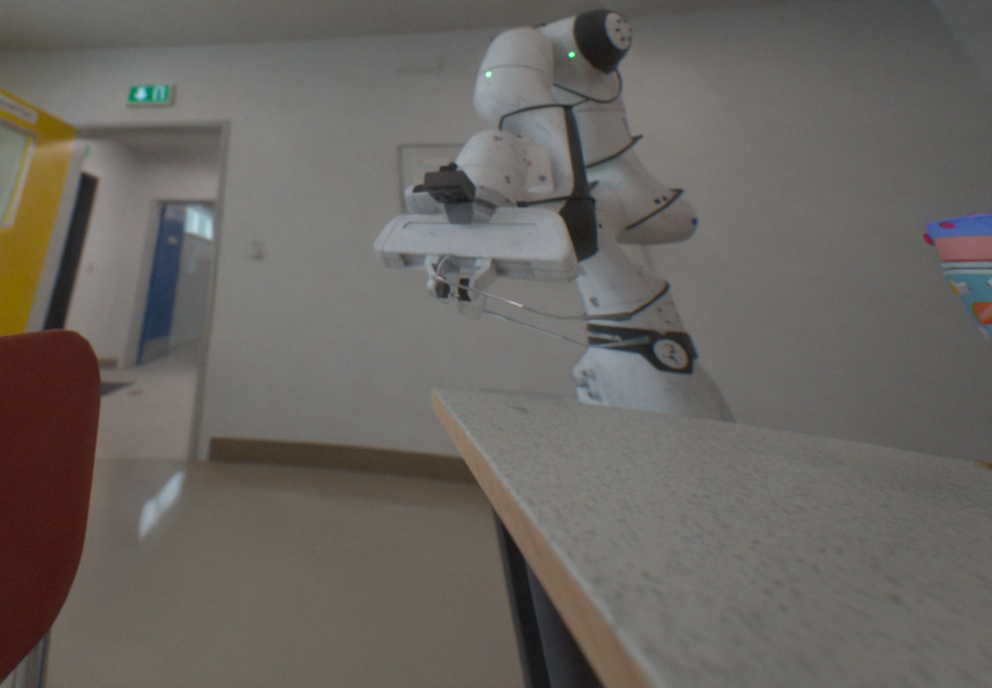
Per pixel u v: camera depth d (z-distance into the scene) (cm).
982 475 47.7
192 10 308.7
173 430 298.2
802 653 19.3
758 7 305.3
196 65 344.0
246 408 253.8
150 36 341.6
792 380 234.6
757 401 232.8
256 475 229.3
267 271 279.1
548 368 244.3
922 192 258.4
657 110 287.9
